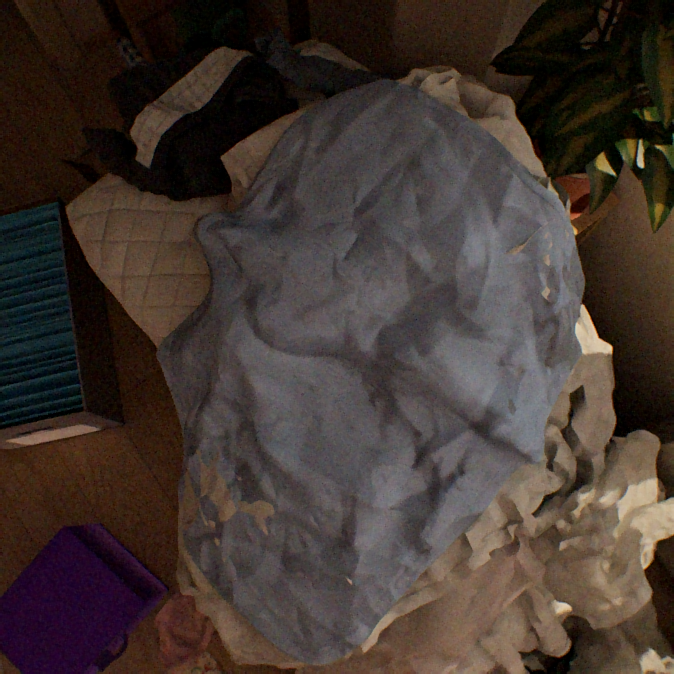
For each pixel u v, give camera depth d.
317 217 0.740
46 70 2.067
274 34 1.026
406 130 0.695
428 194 0.692
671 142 0.735
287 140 0.799
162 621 1.673
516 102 1.081
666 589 1.674
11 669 1.646
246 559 0.883
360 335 0.747
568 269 0.758
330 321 0.736
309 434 0.822
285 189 0.784
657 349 1.276
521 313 0.717
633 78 0.643
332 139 0.755
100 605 1.463
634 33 0.597
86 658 1.434
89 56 2.075
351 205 0.719
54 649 1.439
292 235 0.750
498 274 0.697
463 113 0.696
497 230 0.690
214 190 0.956
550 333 0.738
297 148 0.786
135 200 1.004
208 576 0.942
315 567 0.835
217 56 0.989
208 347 0.831
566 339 0.759
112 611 1.459
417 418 0.772
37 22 1.824
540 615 1.092
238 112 1.031
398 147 0.698
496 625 1.095
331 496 0.817
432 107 0.690
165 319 0.964
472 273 0.689
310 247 0.733
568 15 0.684
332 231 0.727
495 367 0.738
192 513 0.937
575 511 1.110
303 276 0.723
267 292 0.756
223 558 0.905
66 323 1.591
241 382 0.819
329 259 0.719
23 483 1.764
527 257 0.697
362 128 0.731
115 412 1.733
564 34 0.691
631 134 0.743
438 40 0.958
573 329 0.776
